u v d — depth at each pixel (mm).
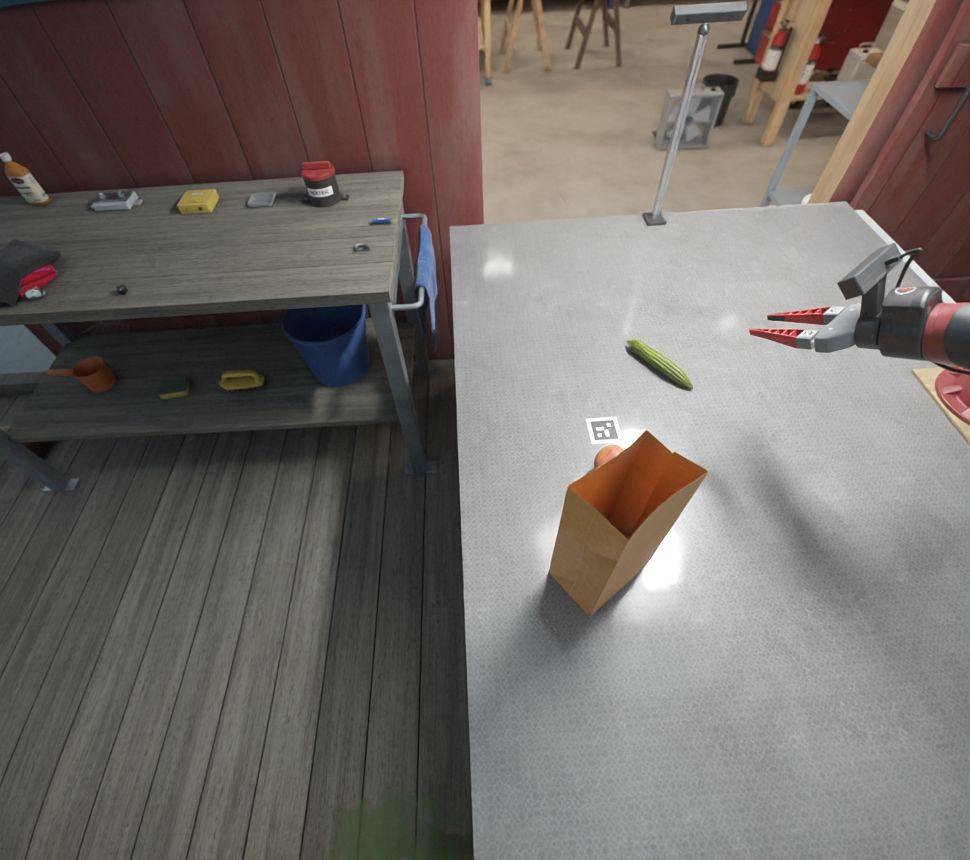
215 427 1679
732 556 898
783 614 832
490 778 713
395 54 1314
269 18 1243
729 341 1232
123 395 1788
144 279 1251
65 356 1930
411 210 1671
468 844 1217
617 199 3022
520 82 4252
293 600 1610
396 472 1895
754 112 3522
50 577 1692
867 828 658
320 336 1820
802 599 846
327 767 1328
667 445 1052
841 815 668
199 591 1641
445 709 1401
